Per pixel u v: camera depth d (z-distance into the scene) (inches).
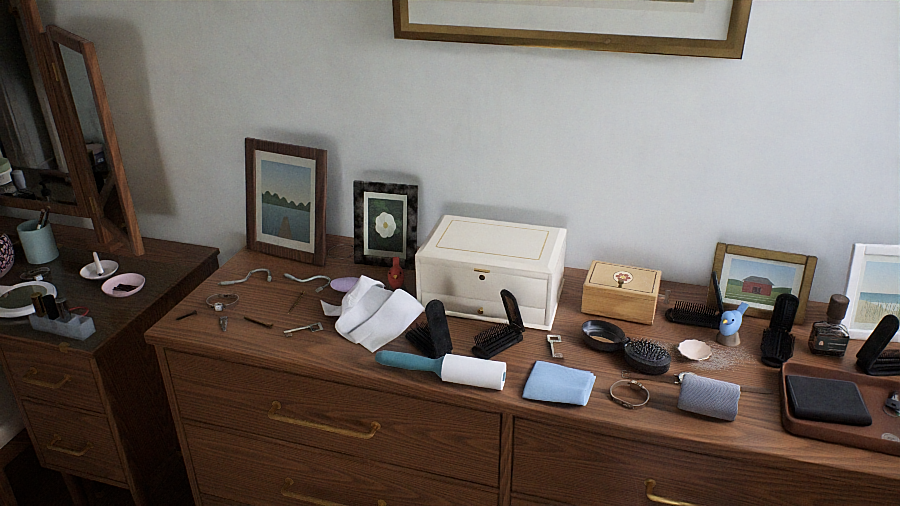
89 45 55.09
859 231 52.87
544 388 46.17
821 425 43.72
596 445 46.14
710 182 54.39
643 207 56.87
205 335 52.85
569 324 53.67
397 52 56.81
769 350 49.82
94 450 63.71
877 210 51.81
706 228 56.17
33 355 59.83
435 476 51.84
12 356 60.75
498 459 49.26
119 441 61.97
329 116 61.26
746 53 49.49
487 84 55.89
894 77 47.55
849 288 50.48
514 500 50.64
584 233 59.42
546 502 49.82
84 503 70.99
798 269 52.37
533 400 46.25
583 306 54.46
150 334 53.06
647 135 54.11
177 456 86.34
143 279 64.60
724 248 53.43
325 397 51.34
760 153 52.33
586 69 53.15
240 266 61.70
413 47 56.23
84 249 71.63
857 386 45.89
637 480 46.51
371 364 49.67
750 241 55.63
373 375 48.62
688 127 52.96
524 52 53.89
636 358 48.36
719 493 45.06
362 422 51.43
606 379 48.03
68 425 63.08
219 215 69.89
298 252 61.94
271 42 59.60
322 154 58.40
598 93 53.72
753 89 50.44
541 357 50.19
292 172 60.39
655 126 53.63
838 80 48.61
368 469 53.60
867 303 50.91
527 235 55.05
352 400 50.69
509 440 48.13
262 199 62.38
